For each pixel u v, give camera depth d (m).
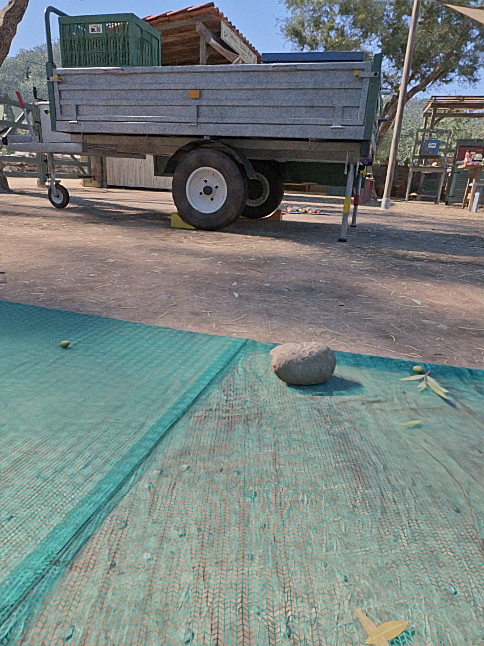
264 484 0.480
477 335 1.022
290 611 0.340
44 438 0.535
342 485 0.485
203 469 0.490
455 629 0.332
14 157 6.640
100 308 1.060
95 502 0.432
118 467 0.484
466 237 3.158
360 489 0.481
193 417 0.606
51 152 3.520
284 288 1.348
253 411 0.631
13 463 0.487
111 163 8.484
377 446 0.561
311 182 3.602
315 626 0.329
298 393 0.679
